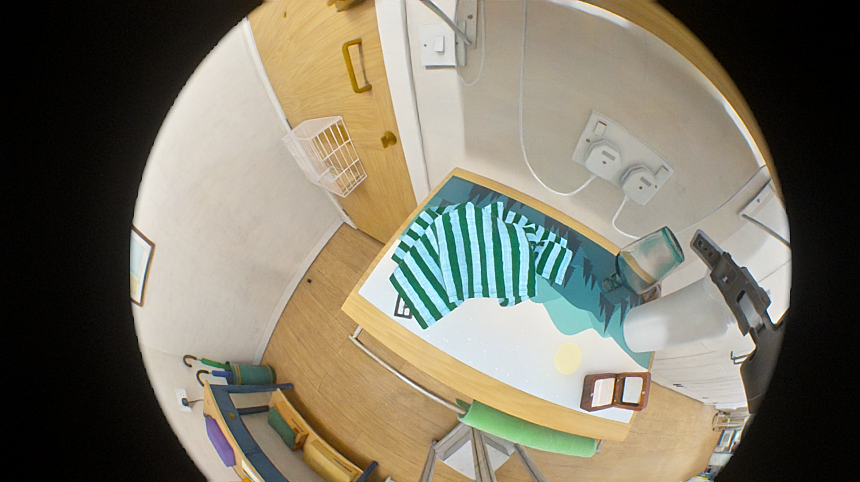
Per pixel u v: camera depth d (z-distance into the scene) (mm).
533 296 277
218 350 472
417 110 300
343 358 1030
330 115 389
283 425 509
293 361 974
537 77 159
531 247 260
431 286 278
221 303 530
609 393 189
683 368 450
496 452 626
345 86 273
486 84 204
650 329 183
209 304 425
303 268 1243
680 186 136
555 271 292
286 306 1151
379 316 268
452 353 248
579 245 319
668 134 100
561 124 207
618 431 170
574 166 256
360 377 987
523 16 74
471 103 248
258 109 331
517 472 705
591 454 168
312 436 615
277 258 965
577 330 256
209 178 259
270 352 970
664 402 731
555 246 288
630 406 148
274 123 486
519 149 290
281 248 974
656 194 183
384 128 382
